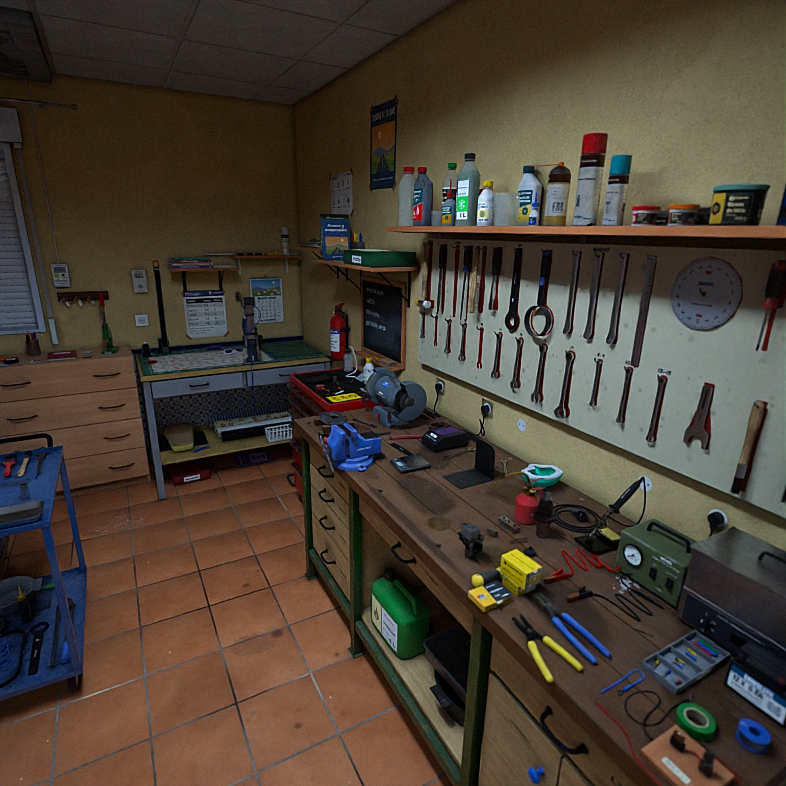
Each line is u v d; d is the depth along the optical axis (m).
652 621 1.196
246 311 3.407
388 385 2.355
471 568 1.374
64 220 3.325
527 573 1.236
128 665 2.144
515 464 1.998
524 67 1.785
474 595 1.247
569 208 1.696
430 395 2.635
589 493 1.786
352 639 2.198
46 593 2.374
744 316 1.231
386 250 2.652
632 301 1.491
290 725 1.896
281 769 1.741
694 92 1.301
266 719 1.917
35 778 1.699
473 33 1.989
